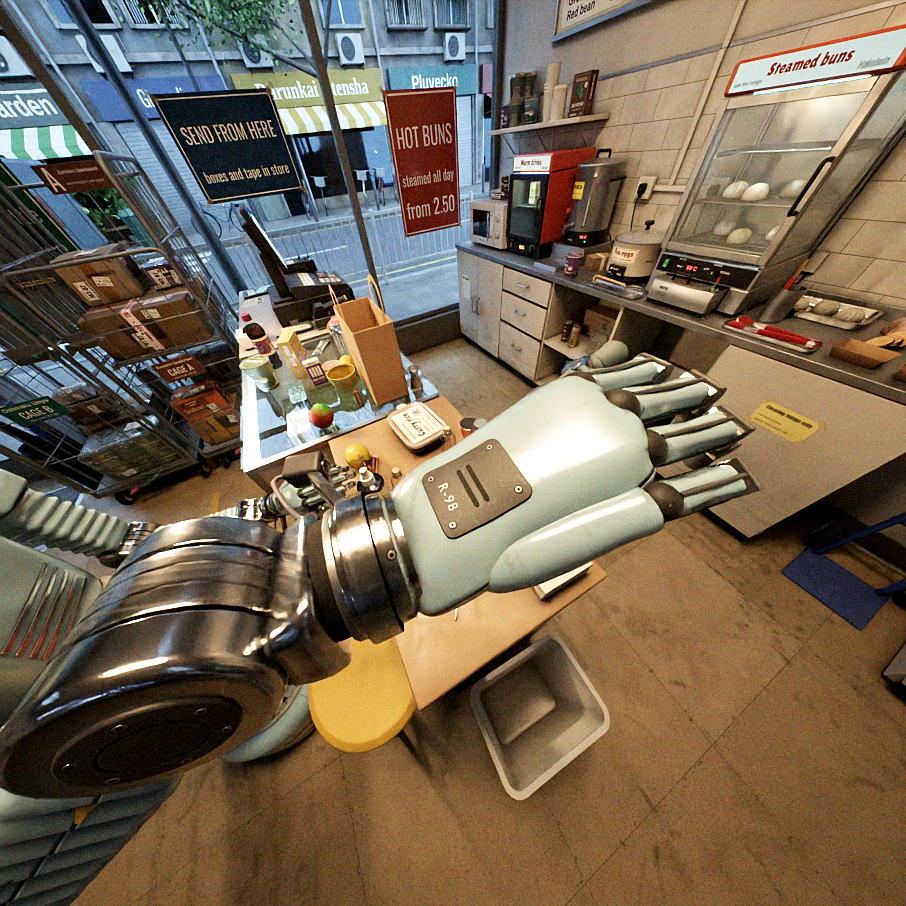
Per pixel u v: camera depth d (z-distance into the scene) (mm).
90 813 96
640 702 1029
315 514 131
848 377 851
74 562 1624
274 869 853
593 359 164
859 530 1178
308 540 108
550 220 1730
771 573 1274
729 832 827
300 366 1027
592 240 1647
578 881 795
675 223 1142
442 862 836
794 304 1028
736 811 851
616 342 162
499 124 2096
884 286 1003
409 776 956
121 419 1794
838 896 747
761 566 1297
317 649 96
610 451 105
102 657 72
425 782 944
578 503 106
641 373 147
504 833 861
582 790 904
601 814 869
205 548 105
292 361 1008
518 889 795
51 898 111
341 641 108
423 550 109
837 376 869
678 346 1647
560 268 1681
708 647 1117
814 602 1187
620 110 1448
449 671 435
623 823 854
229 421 1862
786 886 763
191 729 83
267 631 91
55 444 1689
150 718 74
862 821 820
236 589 98
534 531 108
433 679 430
